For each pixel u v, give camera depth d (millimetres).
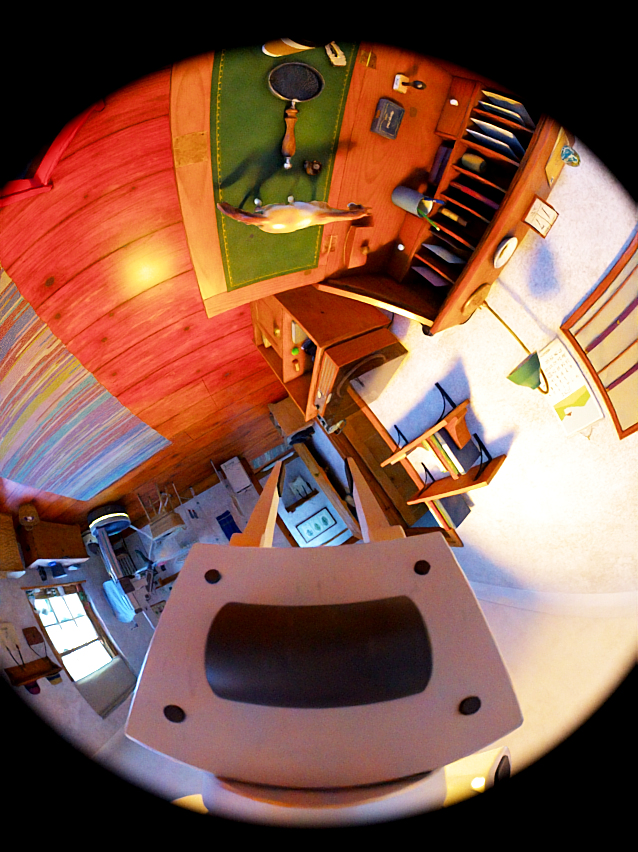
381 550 78
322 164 228
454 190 286
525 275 362
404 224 443
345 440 2412
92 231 352
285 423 2540
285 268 447
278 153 181
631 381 165
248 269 399
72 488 1353
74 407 924
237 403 2217
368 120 129
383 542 81
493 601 977
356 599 60
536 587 684
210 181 186
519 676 314
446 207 345
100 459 1433
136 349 1021
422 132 149
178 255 746
